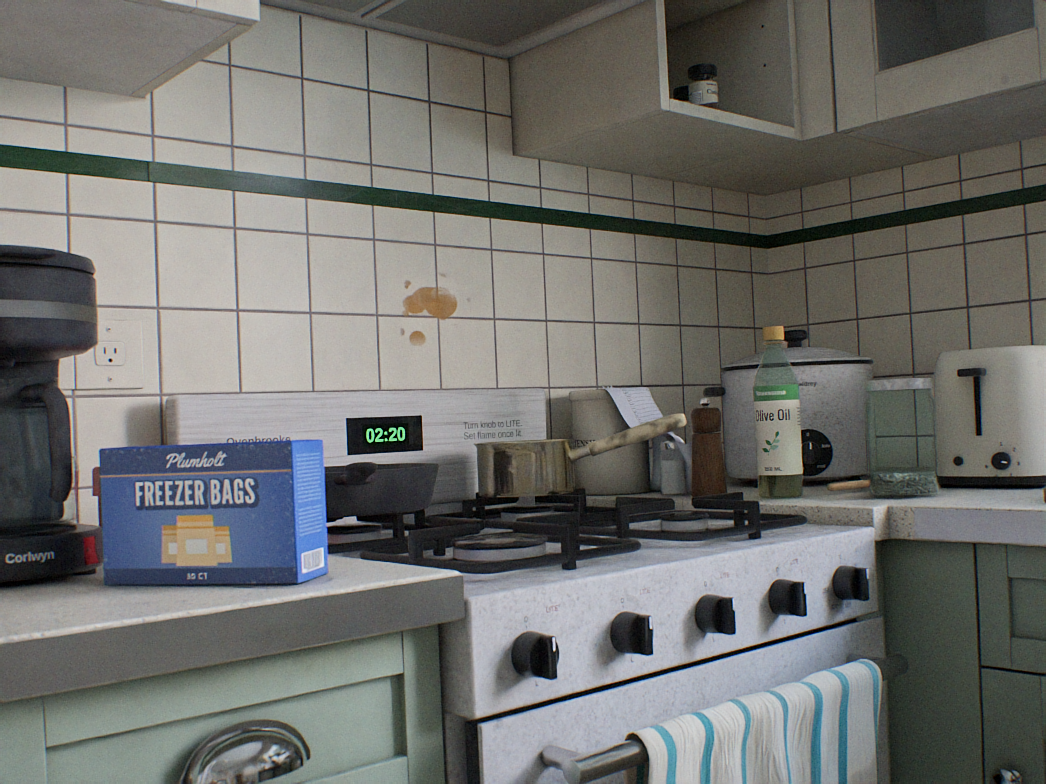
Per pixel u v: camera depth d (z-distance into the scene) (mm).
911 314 1967
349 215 1575
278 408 1425
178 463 883
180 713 780
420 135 1662
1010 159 1824
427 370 1651
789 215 2159
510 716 925
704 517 1292
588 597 994
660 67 1545
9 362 965
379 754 894
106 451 898
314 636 817
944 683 1306
